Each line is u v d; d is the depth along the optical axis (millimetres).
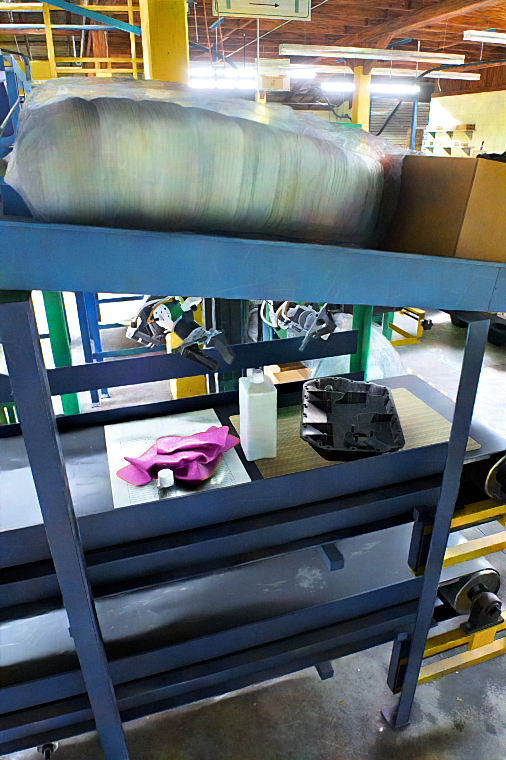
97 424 1375
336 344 1594
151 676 1302
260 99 11299
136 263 728
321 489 1081
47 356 3998
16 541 908
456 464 1048
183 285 762
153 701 1180
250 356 1519
